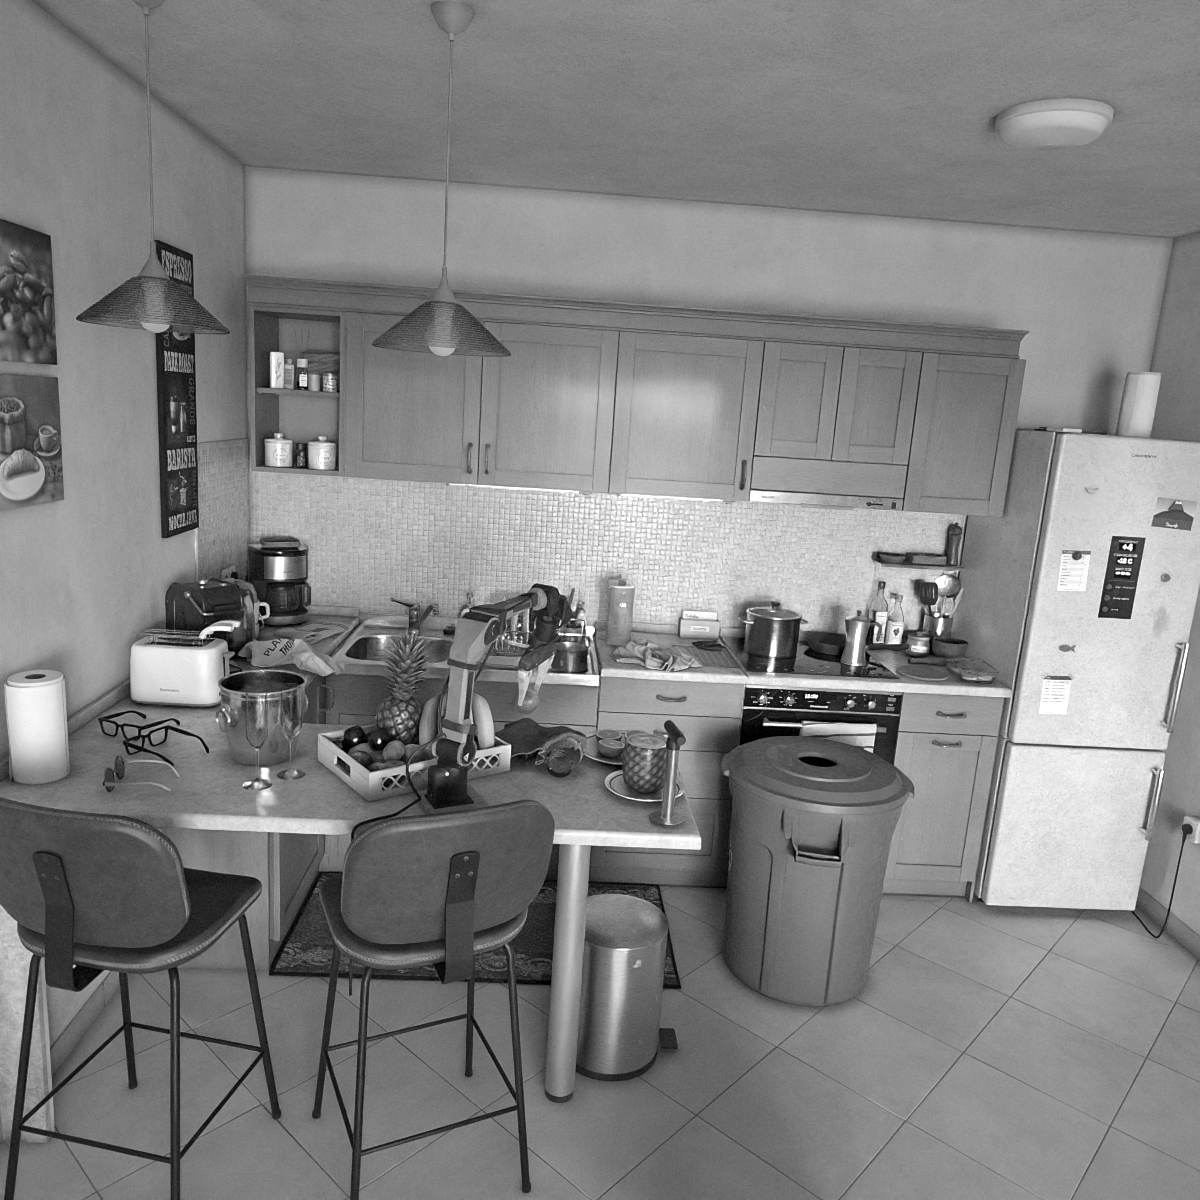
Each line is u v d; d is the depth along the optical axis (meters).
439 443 3.490
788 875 2.889
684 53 2.185
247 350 3.723
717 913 3.508
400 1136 2.350
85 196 2.408
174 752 2.372
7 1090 2.225
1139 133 2.536
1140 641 3.417
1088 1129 2.529
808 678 3.455
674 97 2.492
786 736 3.288
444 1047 2.684
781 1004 2.984
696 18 1.989
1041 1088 2.676
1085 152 2.733
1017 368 3.512
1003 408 3.541
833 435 3.536
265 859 2.906
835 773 2.940
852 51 2.109
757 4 1.903
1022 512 3.501
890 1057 2.767
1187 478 3.299
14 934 2.144
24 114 2.120
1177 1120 2.585
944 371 3.511
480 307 3.406
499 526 3.901
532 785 2.313
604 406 3.479
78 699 2.516
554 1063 2.475
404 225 3.651
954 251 3.754
